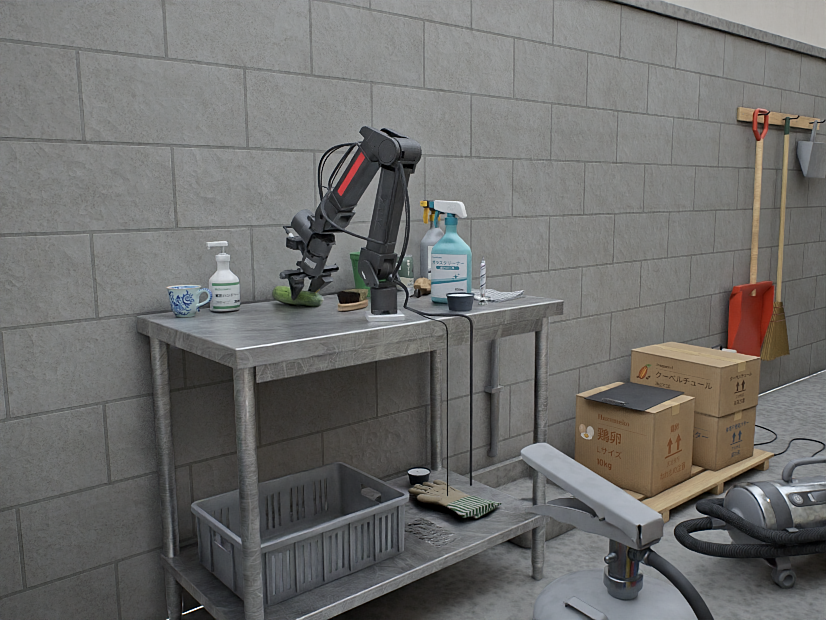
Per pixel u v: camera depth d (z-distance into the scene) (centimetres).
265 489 189.5
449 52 230.1
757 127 363.3
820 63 400.8
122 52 167.6
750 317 372.0
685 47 314.6
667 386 286.8
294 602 161.2
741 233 364.9
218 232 187.4
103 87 165.8
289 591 162.2
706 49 325.4
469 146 240.1
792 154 391.3
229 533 161.2
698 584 205.6
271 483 190.5
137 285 175.7
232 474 197.7
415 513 206.0
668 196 319.0
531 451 93.2
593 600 83.7
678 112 316.7
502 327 186.5
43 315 163.1
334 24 202.4
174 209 179.4
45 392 165.1
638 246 308.6
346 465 201.5
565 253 278.0
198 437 190.2
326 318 169.3
